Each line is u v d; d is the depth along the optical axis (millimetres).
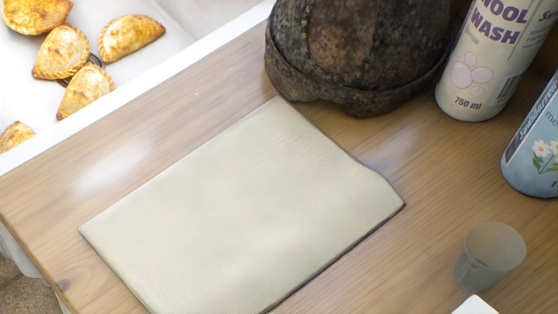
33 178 789
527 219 744
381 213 746
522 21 675
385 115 813
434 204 757
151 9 1237
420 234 741
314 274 720
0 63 1191
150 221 750
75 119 838
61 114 1123
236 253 730
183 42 1202
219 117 820
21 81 1173
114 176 787
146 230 745
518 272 717
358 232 737
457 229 742
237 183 771
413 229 744
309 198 758
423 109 814
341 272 724
